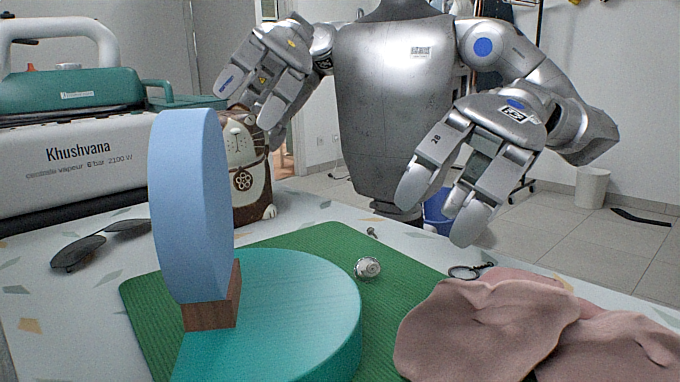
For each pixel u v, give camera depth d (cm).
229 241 28.4
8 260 43.5
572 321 27.0
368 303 33.9
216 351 23.6
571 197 314.7
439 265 40.1
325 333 24.9
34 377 26.9
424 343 26.9
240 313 27.1
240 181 48.8
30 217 53.9
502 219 277.9
